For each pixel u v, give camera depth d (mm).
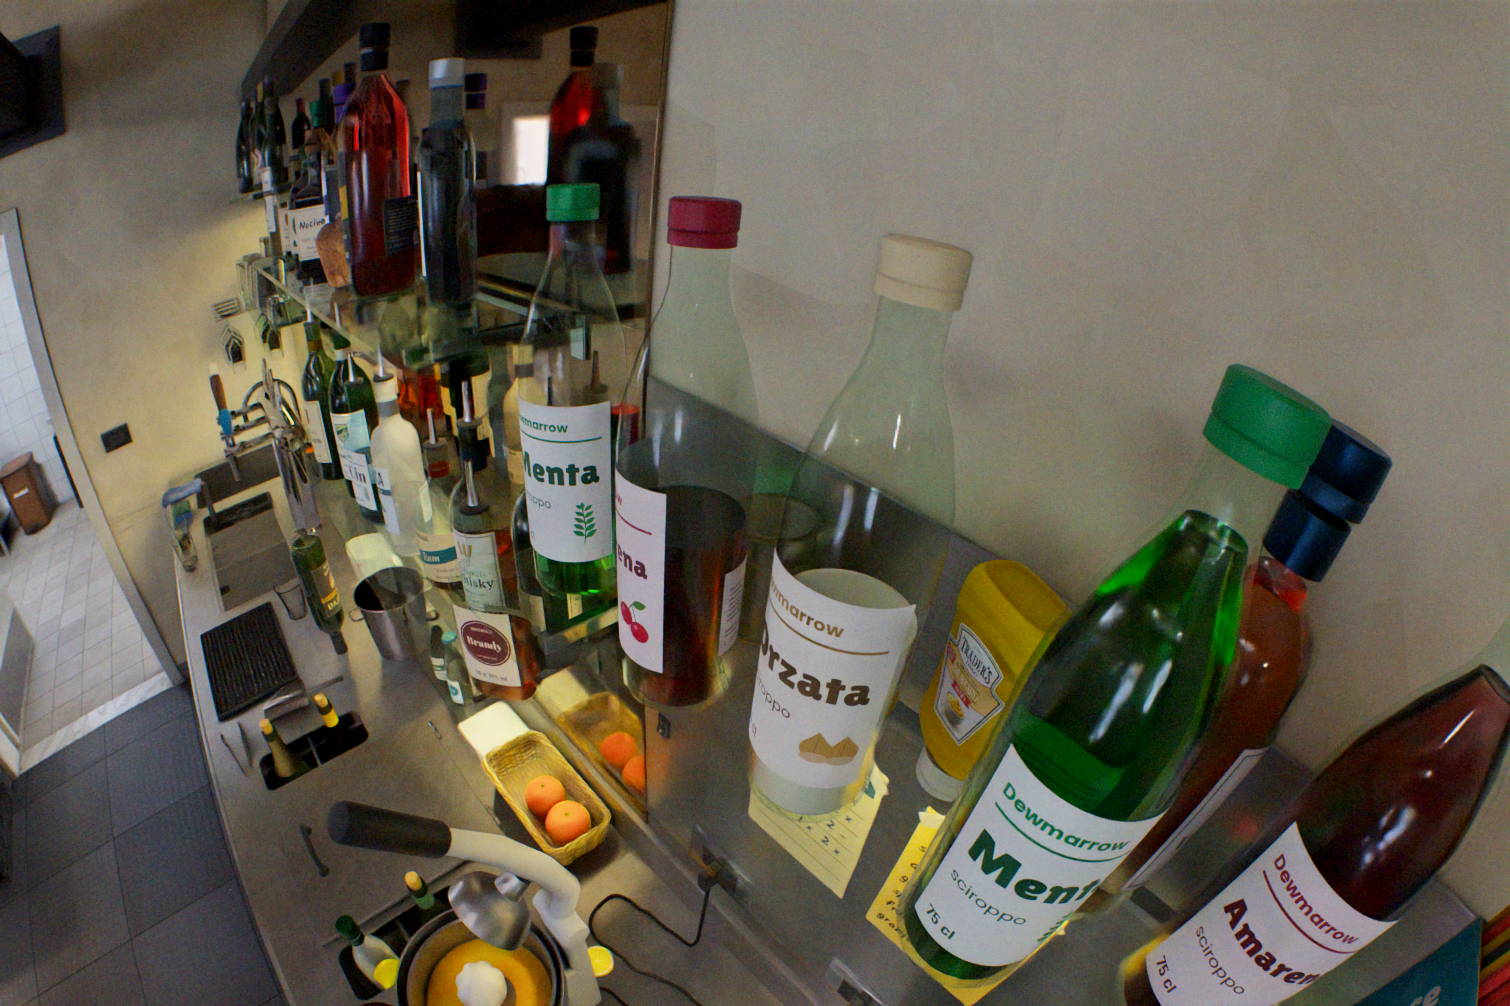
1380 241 158
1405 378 177
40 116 730
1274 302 208
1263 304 213
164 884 1676
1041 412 325
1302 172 167
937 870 278
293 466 1534
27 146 759
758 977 954
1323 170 160
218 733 1135
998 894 245
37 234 983
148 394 1651
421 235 491
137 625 2544
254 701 1209
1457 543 185
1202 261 224
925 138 285
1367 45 110
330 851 992
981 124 260
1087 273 268
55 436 2632
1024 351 314
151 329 1530
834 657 285
